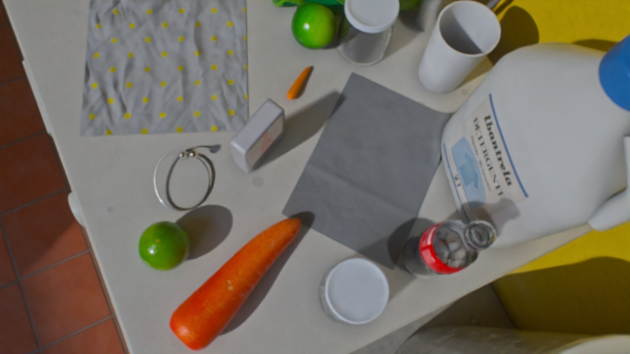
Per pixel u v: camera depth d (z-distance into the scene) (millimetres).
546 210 409
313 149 591
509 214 463
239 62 617
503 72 429
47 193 1410
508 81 420
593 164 367
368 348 1054
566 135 373
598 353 494
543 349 543
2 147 1443
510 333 699
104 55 609
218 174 576
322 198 574
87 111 588
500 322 1085
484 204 502
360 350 1052
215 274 509
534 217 430
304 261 553
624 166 368
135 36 619
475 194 516
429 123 608
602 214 383
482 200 504
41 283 1341
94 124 584
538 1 624
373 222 569
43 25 617
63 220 1391
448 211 579
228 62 615
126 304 530
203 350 521
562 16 598
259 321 533
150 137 584
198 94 602
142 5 632
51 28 617
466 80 628
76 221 1393
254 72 615
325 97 611
